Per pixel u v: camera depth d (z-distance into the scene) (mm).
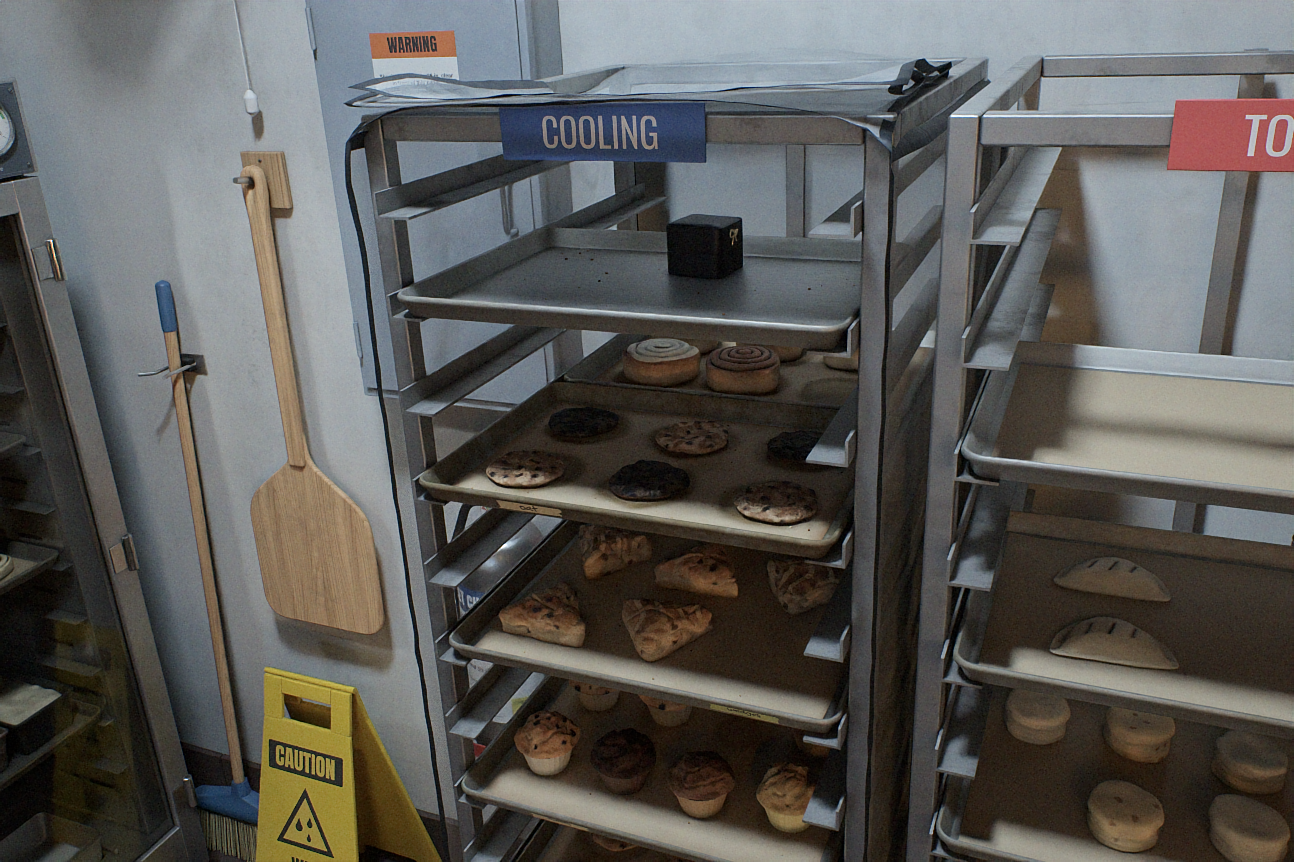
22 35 2088
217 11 1893
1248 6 1310
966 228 881
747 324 947
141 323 2245
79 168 2156
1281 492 825
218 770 2691
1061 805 1131
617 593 1369
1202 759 1186
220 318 2153
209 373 2220
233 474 2301
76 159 2150
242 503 2323
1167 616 1079
